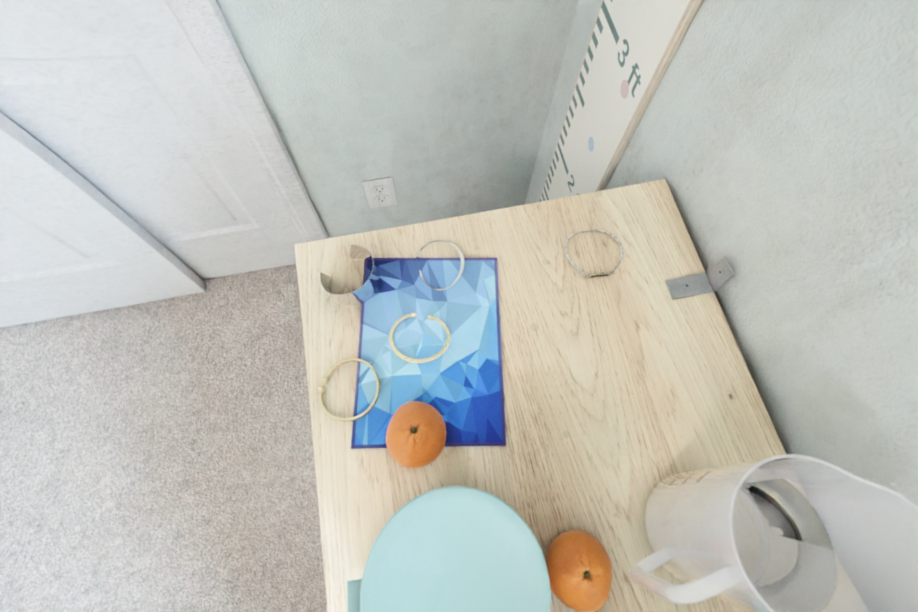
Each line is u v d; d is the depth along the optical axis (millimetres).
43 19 762
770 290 522
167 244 1317
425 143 1078
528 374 543
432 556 363
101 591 1240
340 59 843
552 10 845
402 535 368
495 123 1069
